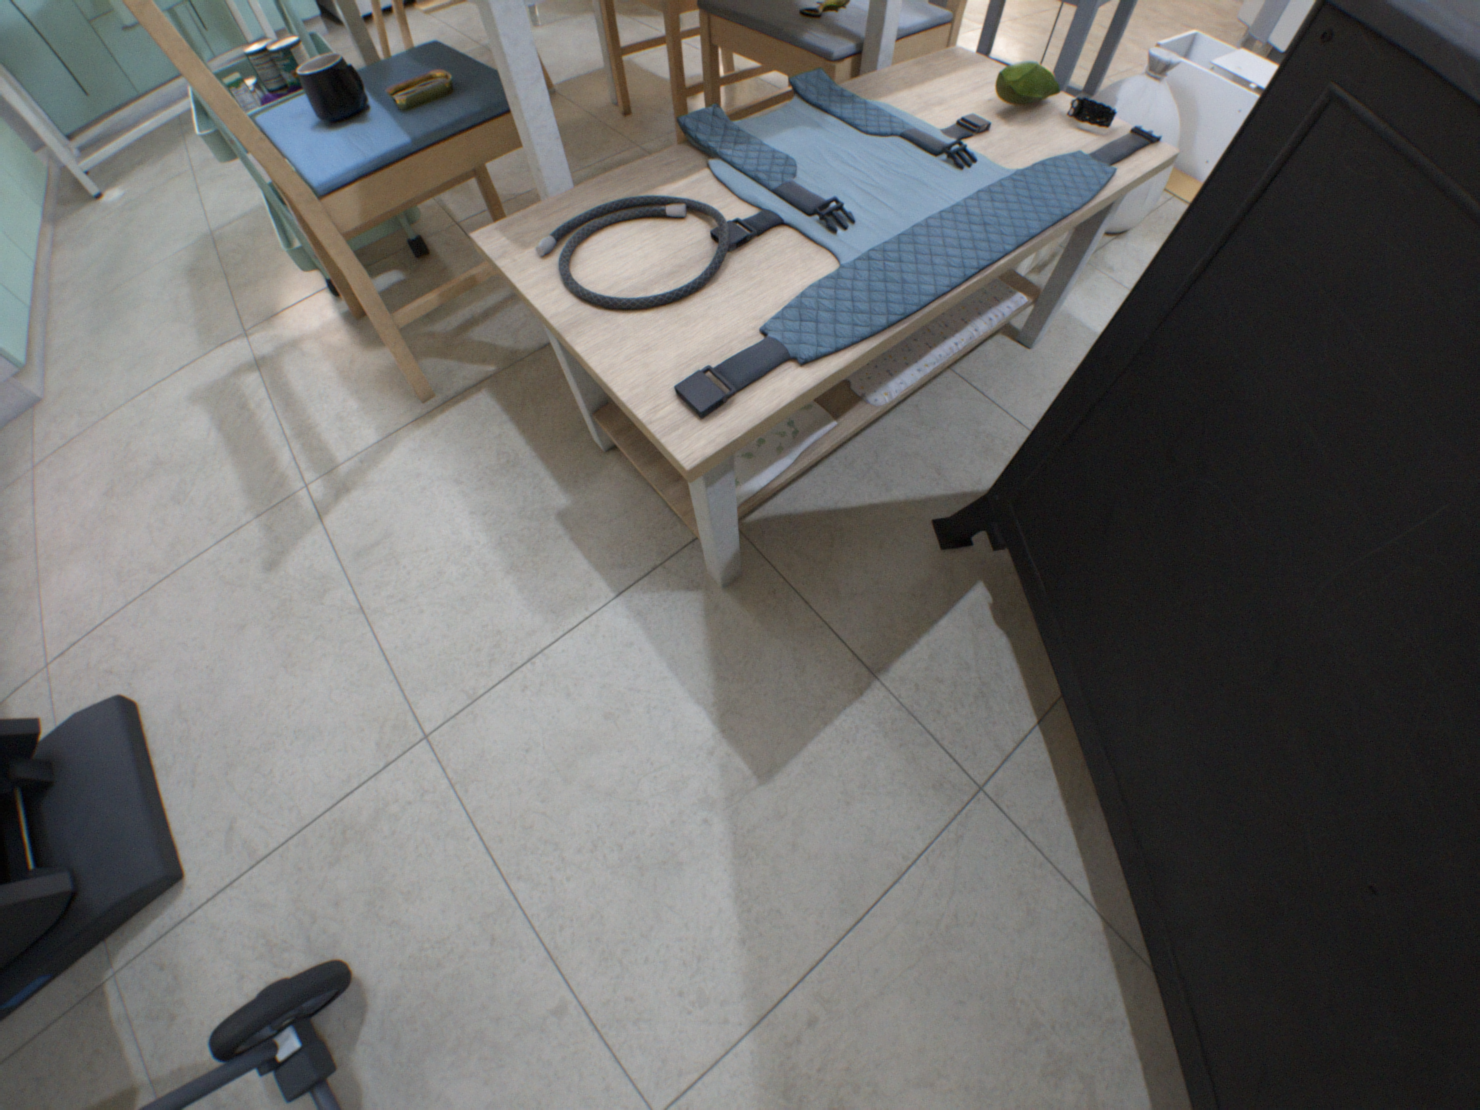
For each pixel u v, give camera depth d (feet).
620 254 2.070
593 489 3.274
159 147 5.627
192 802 2.379
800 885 2.333
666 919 2.261
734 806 2.483
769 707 2.698
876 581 3.023
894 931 2.251
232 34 6.198
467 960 2.155
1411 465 0.891
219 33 6.078
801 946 2.222
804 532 3.159
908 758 2.592
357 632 2.827
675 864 2.364
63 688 2.594
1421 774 0.901
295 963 2.097
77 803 2.122
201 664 2.709
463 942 2.186
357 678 2.711
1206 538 1.409
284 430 3.467
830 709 2.697
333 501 3.210
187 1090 1.378
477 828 2.406
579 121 5.410
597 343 1.840
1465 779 0.818
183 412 3.547
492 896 2.277
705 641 2.850
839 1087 1.978
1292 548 1.163
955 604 2.966
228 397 3.610
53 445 3.415
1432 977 0.847
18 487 3.236
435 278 4.193
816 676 2.774
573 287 1.925
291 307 4.056
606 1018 2.078
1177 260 1.366
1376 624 0.986
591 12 7.023
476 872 2.320
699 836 2.420
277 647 2.772
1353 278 0.941
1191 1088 1.526
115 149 4.985
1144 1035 2.040
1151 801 1.714
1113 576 1.809
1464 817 0.817
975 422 3.562
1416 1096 0.842
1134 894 1.823
